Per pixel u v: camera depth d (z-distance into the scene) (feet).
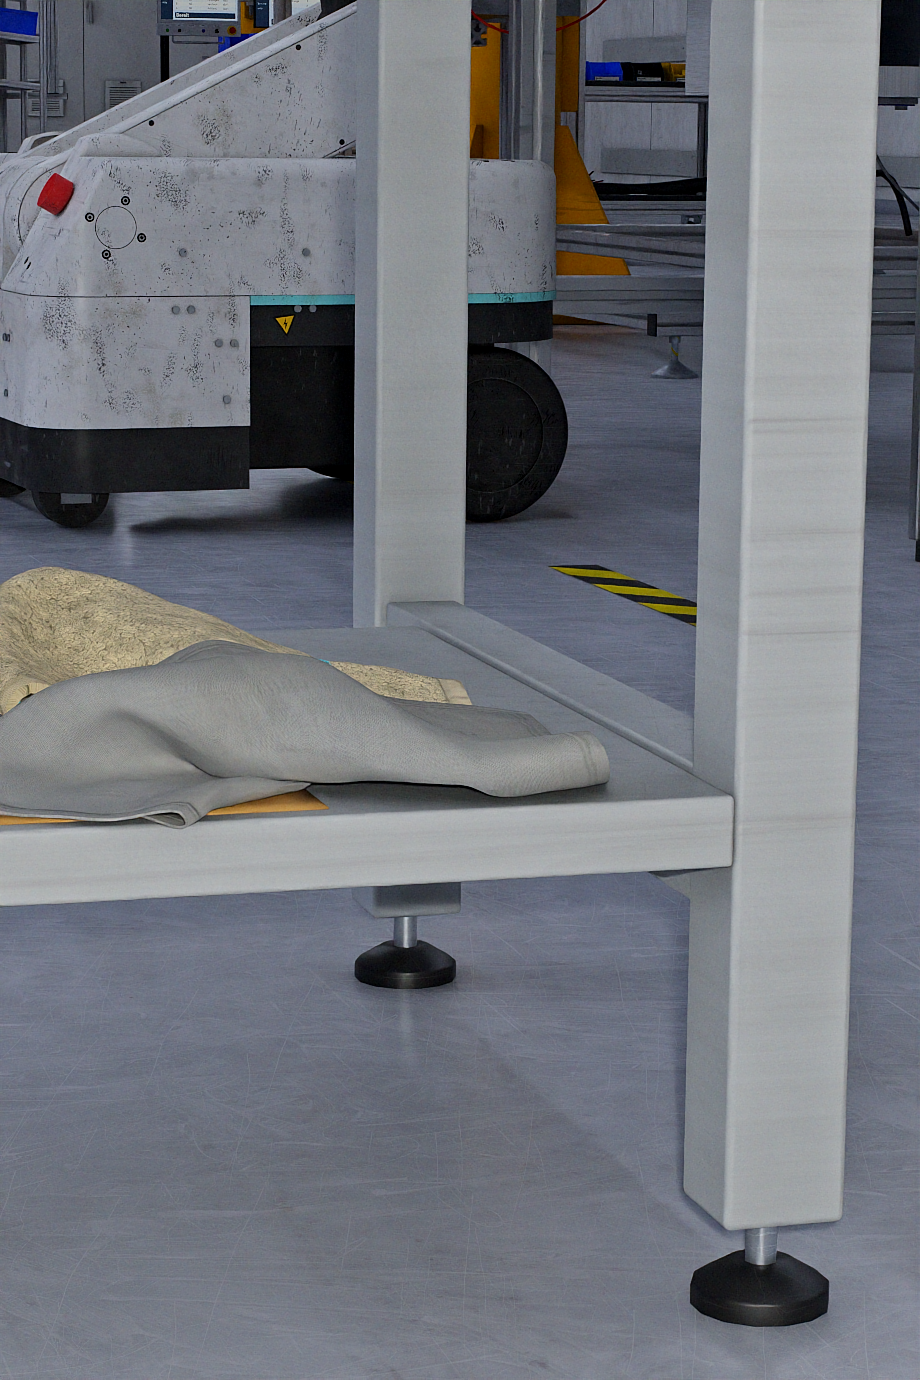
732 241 3.641
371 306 5.124
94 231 10.799
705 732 3.779
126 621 4.107
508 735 3.991
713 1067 3.794
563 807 3.637
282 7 27.434
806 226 3.605
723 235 3.667
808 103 3.582
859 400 3.656
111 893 3.507
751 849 3.707
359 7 5.127
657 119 66.661
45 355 10.876
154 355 10.932
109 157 11.045
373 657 4.627
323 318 11.134
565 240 21.020
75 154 11.185
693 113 64.685
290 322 11.094
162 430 10.990
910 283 14.571
